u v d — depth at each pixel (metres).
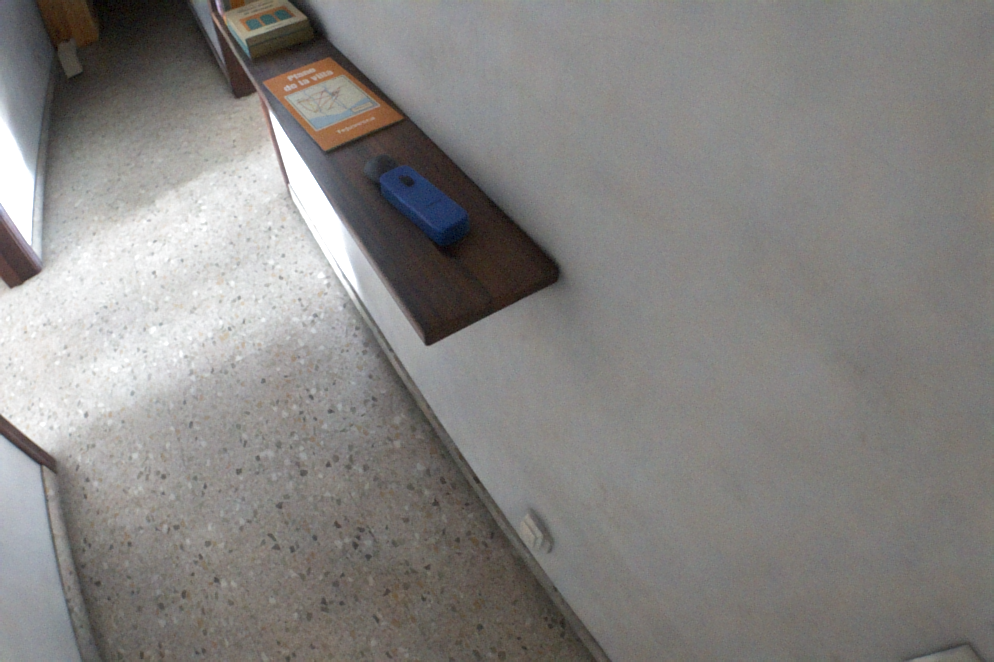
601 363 0.559
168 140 2.426
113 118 2.593
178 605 1.195
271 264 1.918
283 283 1.864
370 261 0.553
